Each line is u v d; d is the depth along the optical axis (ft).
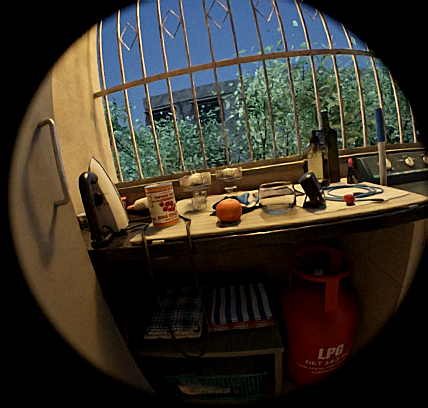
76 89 2.430
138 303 2.664
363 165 2.434
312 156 2.015
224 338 1.916
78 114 2.475
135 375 1.470
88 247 1.445
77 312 1.094
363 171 2.451
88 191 1.333
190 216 1.781
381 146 1.764
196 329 1.918
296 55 2.521
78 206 2.347
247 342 1.823
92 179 1.436
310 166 2.058
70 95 2.313
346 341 1.767
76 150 2.407
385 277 1.645
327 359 1.799
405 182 2.276
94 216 1.360
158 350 1.841
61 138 2.153
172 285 2.657
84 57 2.562
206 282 2.987
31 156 0.935
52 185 1.083
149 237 1.379
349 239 2.331
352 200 1.349
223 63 2.624
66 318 0.989
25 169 0.888
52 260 1.002
